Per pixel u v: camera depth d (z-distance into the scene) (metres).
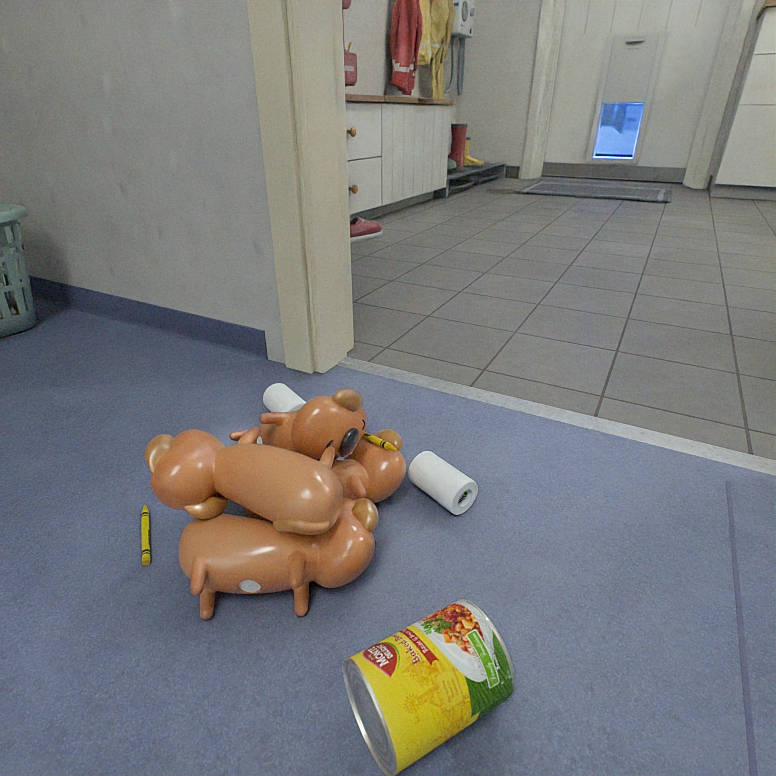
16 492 0.607
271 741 0.367
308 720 0.380
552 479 0.630
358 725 0.377
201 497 0.465
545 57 3.131
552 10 3.022
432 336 1.032
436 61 2.872
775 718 0.382
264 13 0.645
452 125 2.803
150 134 0.839
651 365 0.915
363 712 0.363
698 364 0.918
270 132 0.715
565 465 0.655
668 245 1.743
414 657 0.344
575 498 0.599
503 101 3.347
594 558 0.518
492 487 0.616
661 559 0.517
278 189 0.749
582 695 0.396
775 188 2.618
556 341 1.010
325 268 0.814
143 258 0.983
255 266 0.853
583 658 0.423
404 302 1.217
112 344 0.995
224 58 0.713
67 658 0.423
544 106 3.312
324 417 0.508
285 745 0.365
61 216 1.052
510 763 0.355
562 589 0.485
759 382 0.857
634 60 3.005
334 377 0.872
